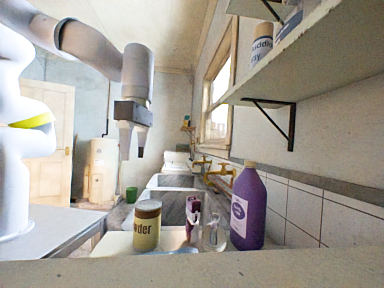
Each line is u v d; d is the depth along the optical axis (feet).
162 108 10.075
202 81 6.610
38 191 7.424
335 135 1.124
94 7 5.677
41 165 7.455
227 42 4.062
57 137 7.678
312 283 0.175
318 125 1.261
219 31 4.505
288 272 0.189
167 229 1.845
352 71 0.878
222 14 4.288
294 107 1.508
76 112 9.466
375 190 0.863
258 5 1.579
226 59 4.633
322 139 1.220
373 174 0.901
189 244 1.487
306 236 1.286
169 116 10.140
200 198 3.494
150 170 10.068
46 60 9.210
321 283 0.176
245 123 2.547
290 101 1.476
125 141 1.088
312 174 1.274
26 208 1.494
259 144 2.102
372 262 0.215
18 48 1.414
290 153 1.542
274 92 1.268
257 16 1.710
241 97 1.441
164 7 5.508
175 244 1.475
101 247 1.375
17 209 1.402
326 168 1.176
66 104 7.752
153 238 1.385
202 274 0.179
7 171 1.329
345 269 0.199
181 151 8.971
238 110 2.855
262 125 2.056
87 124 9.555
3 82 1.373
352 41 0.645
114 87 9.697
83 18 6.225
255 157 2.185
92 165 8.260
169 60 8.990
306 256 0.219
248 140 2.414
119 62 1.186
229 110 3.165
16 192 1.388
